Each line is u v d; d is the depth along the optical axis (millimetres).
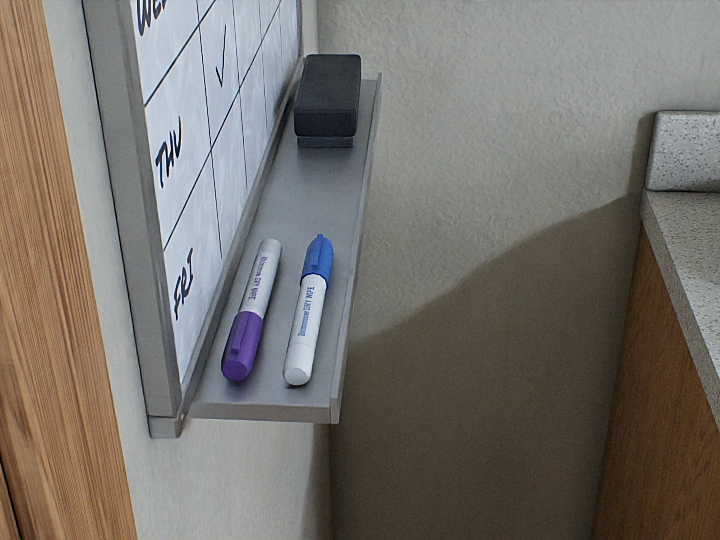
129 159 398
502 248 1281
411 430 1453
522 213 1252
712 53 1127
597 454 1451
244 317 531
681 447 1023
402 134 1207
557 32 1127
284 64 812
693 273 1040
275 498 913
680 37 1120
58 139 309
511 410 1420
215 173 556
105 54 375
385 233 1282
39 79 293
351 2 1127
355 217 667
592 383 1384
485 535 1555
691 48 1126
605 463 1429
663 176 1188
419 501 1527
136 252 421
